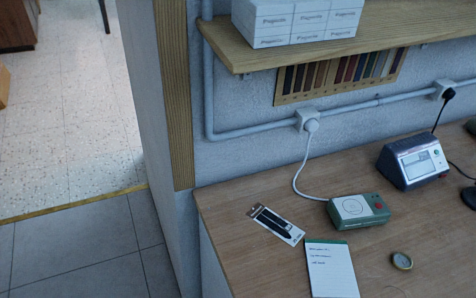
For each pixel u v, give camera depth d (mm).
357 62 915
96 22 3902
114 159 2302
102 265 1744
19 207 1985
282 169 1069
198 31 702
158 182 1417
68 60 3247
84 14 4059
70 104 2735
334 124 1059
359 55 901
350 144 1159
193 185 985
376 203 915
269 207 957
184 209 1055
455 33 690
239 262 832
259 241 877
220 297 1037
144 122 1391
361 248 874
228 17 686
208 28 643
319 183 1032
